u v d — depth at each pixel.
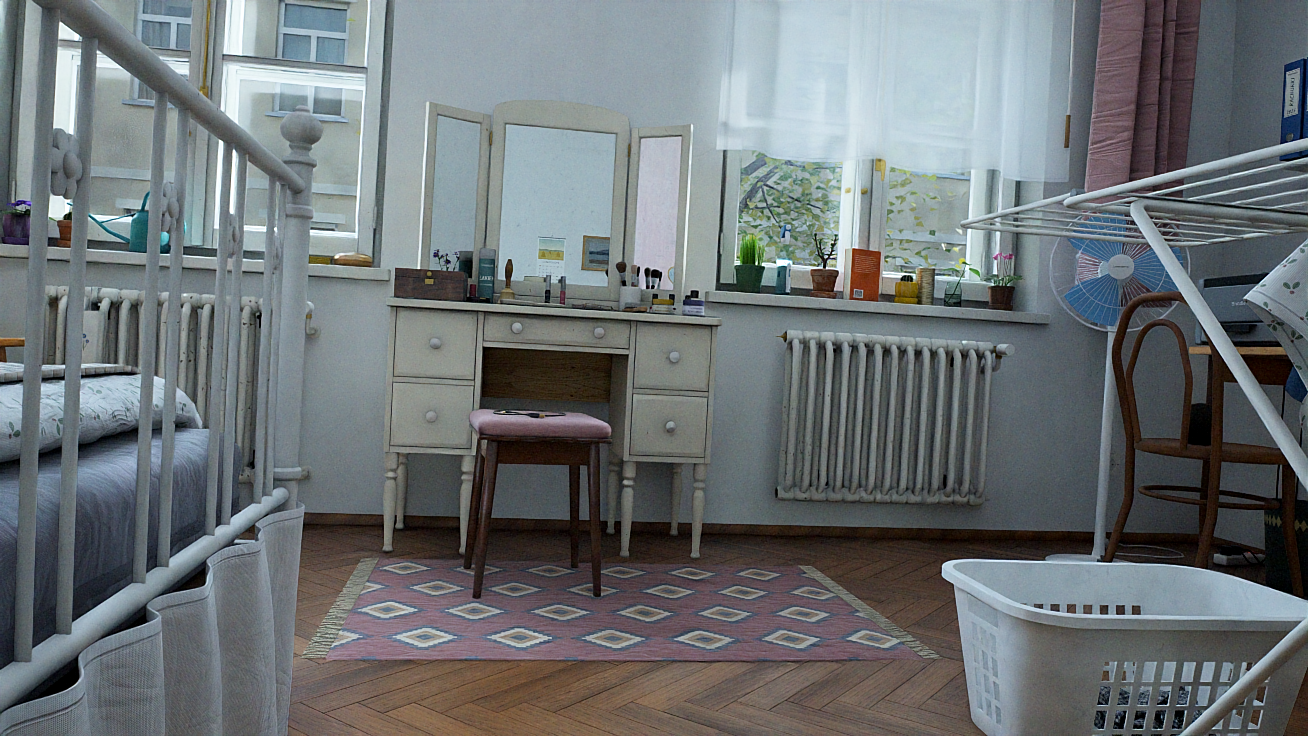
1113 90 3.232
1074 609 2.483
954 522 3.442
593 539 2.336
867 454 3.378
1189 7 3.234
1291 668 1.448
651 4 3.203
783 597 2.432
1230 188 3.575
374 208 3.179
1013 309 3.629
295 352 1.308
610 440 2.326
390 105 3.070
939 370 3.254
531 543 2.953
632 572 2.615
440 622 2.048
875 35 3.464
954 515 3.441
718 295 3.224
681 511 3.270
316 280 3.047
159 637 0.741
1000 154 3.259
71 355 0.633
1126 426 2.708
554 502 3.196
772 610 2.299
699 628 2.113
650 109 3.212
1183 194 3.563
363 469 3.088
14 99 3.024
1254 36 3.485
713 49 3.243
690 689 1.739
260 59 3.117
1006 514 3.476
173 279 0.829
